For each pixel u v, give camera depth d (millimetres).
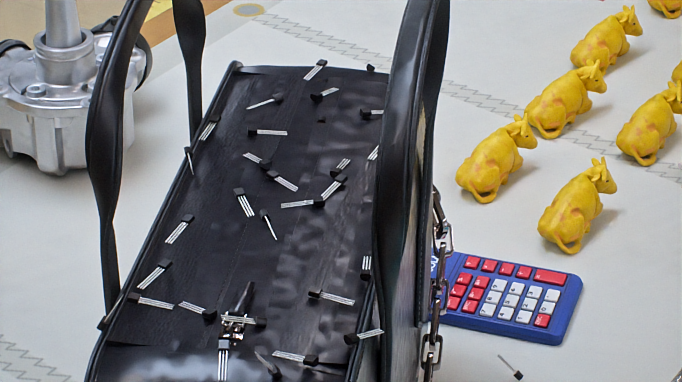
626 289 1011
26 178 1124
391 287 656
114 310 660
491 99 1224
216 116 792
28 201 1098
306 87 826
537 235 1064
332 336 648
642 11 1358
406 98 642
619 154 1154
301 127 789
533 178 1126
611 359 950
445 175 1129
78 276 1022
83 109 1079
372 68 838
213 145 780
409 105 641
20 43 1179
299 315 658
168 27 1330
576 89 1183
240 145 777
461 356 952
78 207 1092
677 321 983
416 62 653
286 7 1363
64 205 1094
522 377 930
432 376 882
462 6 1365
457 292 991
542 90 1237
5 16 3213
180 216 726
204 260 692
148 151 1156
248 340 642
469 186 1092
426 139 787
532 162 1145
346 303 664
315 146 774
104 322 645
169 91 1234
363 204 733
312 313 660
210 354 634
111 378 631
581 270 1029
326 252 698
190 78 791
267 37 1314
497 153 1102
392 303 660
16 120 1116
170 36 1316
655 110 1148
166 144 1165
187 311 660
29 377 934
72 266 1032
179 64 1272
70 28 1090
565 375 937
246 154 767
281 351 637
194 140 779
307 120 795
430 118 781
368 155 770
